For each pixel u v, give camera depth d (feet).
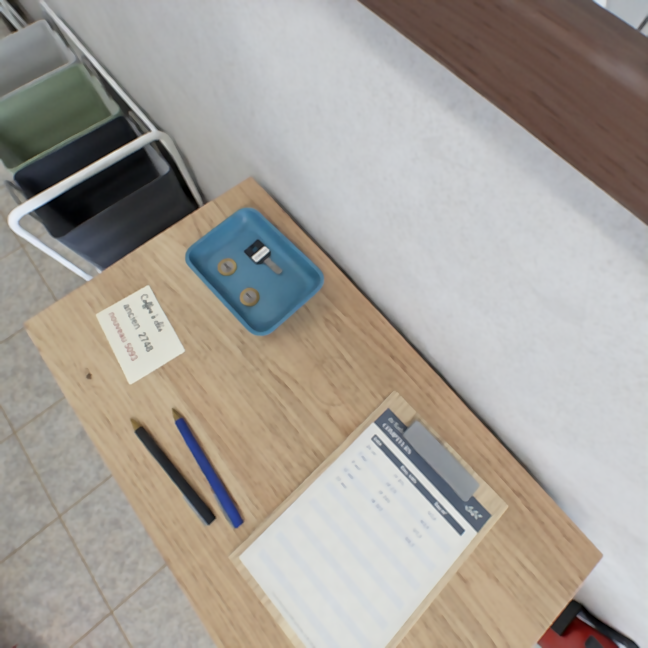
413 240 0.951
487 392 1.166
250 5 0.858
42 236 4.594
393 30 0.590
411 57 0.596
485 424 1.348
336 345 1.319
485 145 0.591
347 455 1.184
